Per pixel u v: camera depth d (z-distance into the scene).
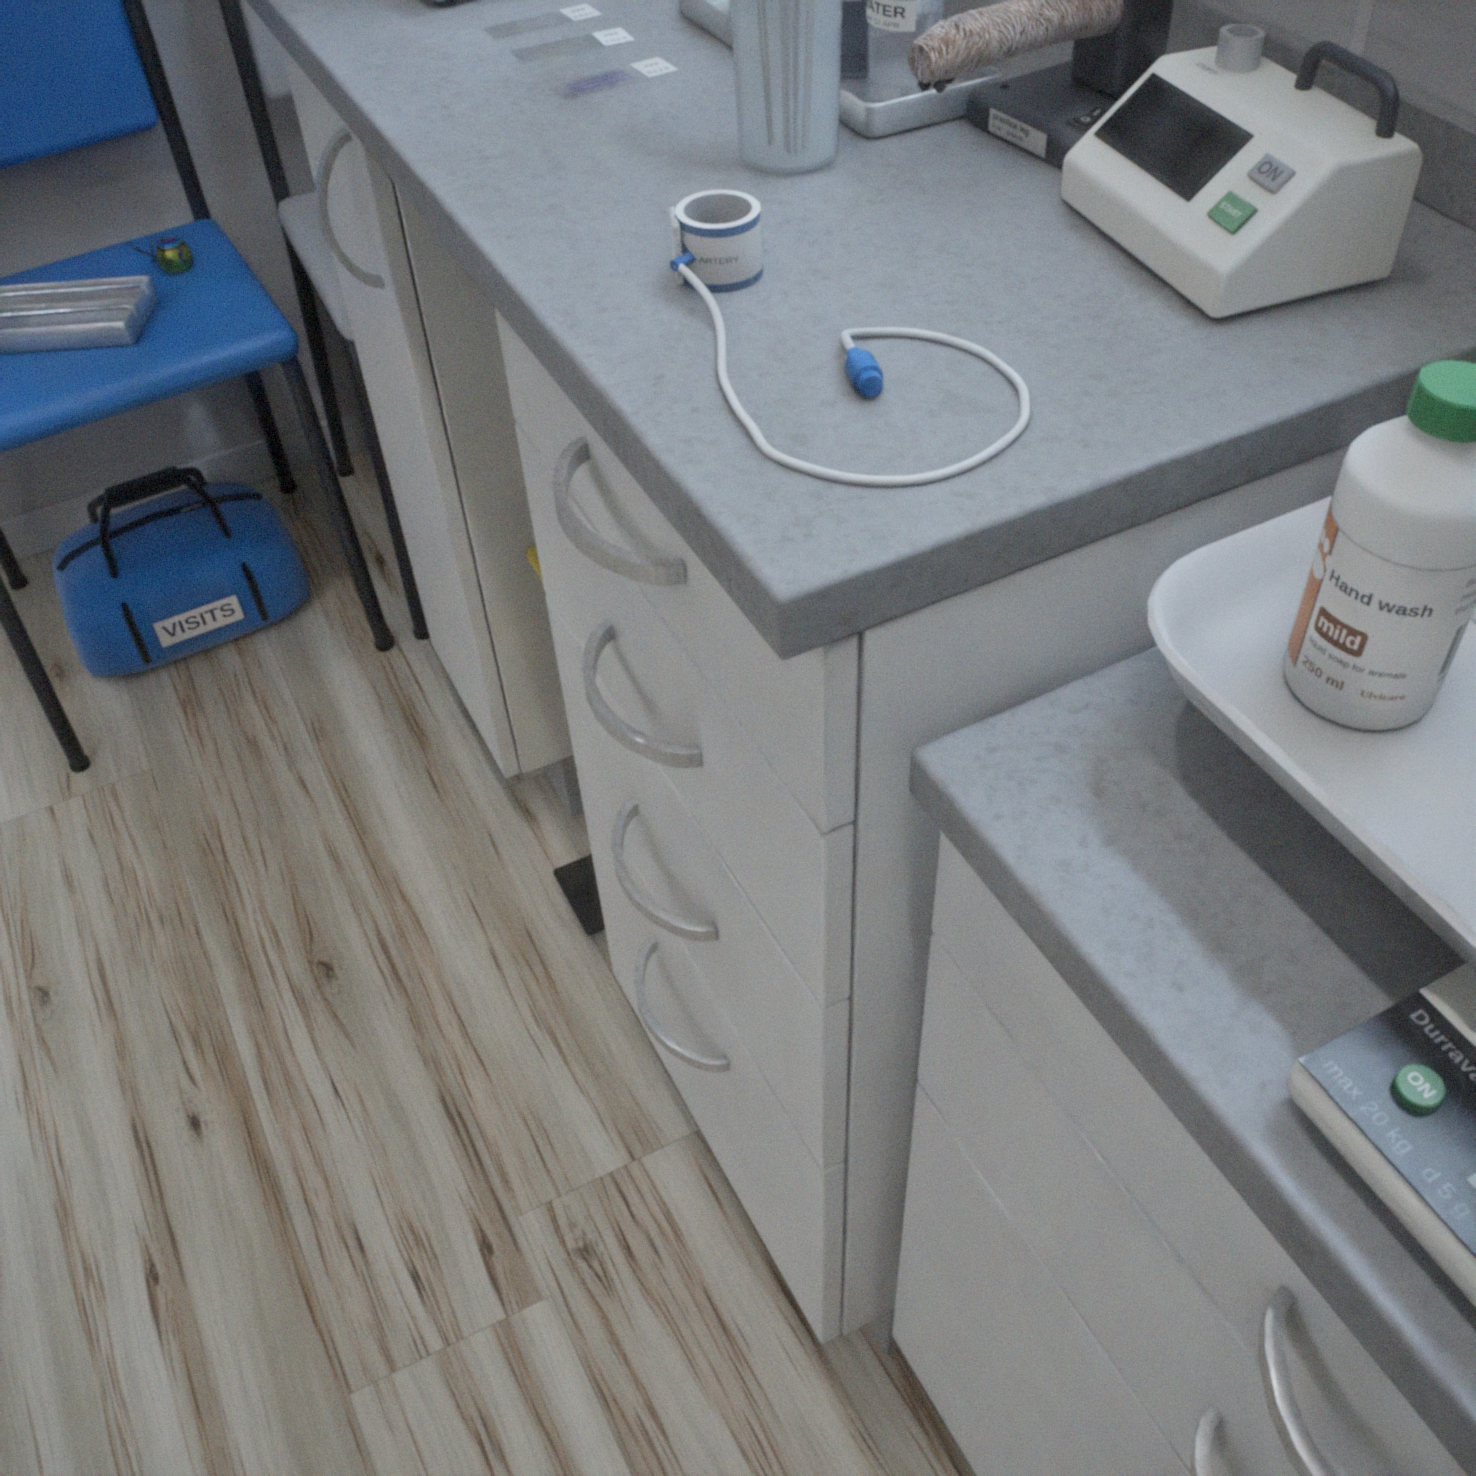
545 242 0.782
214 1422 1.212
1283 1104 0.512
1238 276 0.679
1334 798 0.514
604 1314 1.270
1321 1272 0.484
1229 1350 0.612
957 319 0.708
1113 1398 0.757
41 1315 1.282
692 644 0.766
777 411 0.656
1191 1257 0.614
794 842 0.730
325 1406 1.219
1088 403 0.652
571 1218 1.335
